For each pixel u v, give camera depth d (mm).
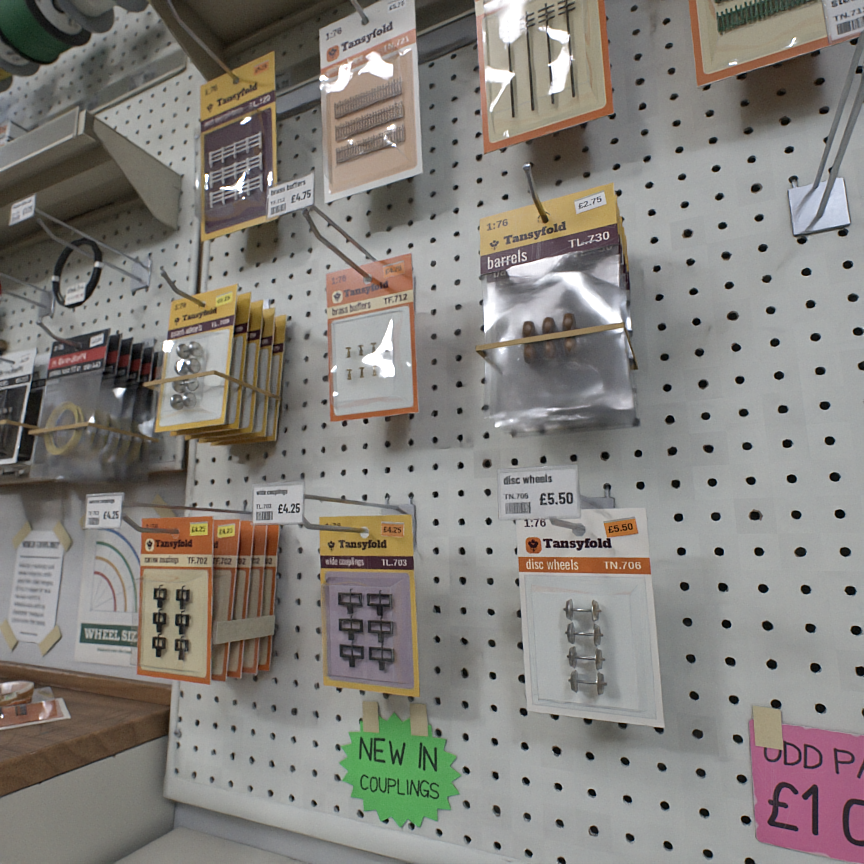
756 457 403
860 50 298
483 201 535
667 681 405
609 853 403
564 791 422
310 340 599
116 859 543
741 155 441
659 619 413
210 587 479
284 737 534
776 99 437
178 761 584
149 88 802
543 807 426
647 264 459
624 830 401
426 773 468
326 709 519
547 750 432
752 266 425
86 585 725
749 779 375
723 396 419
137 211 767
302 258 623
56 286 674
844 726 358
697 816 384
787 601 382
